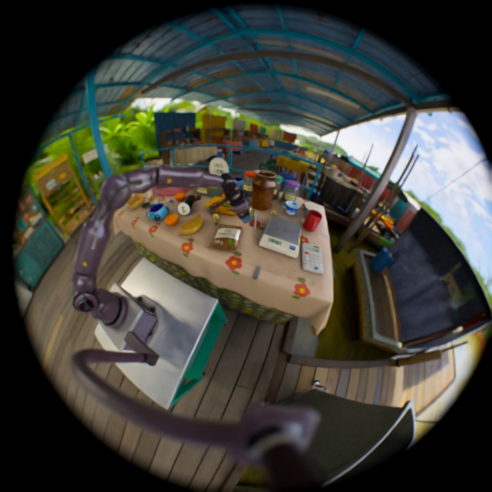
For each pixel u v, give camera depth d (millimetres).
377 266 1530
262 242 527
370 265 1671
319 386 572
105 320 172
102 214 134
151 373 250
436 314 445
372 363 703
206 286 775
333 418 210
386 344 869
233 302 835
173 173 215
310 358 806
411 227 1150
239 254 509
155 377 246
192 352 359
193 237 532
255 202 699
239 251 519
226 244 507
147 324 306
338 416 209
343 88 914
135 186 165
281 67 913
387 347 889
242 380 689
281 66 880
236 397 584
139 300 389
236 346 871
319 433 150
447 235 479
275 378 720
